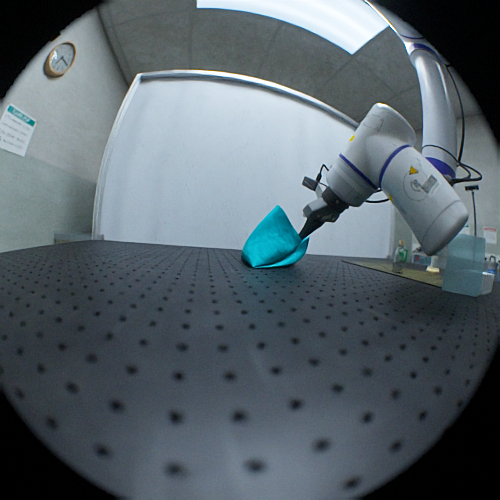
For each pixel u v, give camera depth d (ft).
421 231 0.431
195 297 0.563
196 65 2.924
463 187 1.589
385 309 0.469
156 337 0.304
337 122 2.659
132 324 0.327
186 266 1.033
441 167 0.428
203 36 1.838
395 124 0.443
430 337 0.216
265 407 0.165
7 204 0.715
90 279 0.526
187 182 2.218
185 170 2.195
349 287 0.788
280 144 2.459
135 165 2.030
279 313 0.491
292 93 2.299
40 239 1.708
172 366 0.231
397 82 1.615
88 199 3.319
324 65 2.382
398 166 0.476
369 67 1.729
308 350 0.302
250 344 0.327
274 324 0.421
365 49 1.195
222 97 2.177
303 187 2.599
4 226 0.707
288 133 2.459
